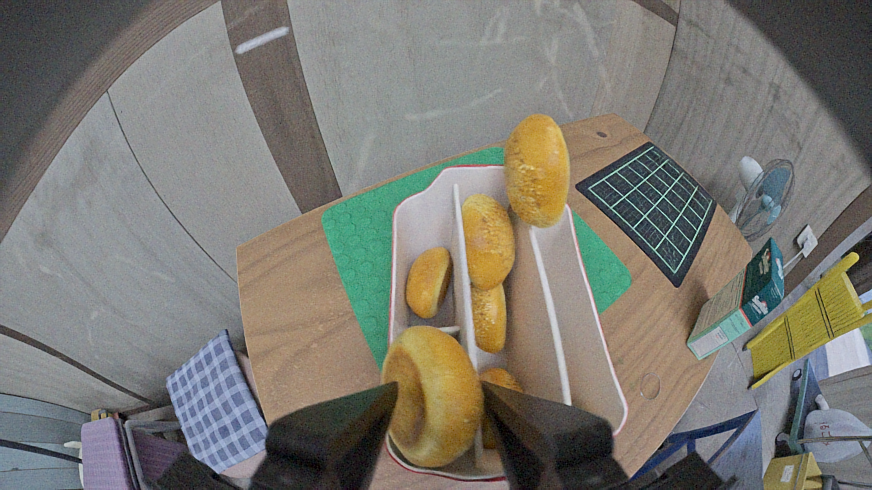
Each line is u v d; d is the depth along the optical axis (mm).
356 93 331
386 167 454
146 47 101
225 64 204
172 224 288
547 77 462
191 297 396
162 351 420
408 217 245
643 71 575
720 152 563
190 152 247
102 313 225
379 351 275
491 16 320
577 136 518
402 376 131
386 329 289
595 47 442
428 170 440
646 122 821
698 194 422
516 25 346
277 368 261
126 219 216
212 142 261
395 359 138
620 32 427
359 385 256
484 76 404
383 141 413
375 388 109
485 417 184
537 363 171
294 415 65
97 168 129
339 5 227
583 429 56
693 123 629
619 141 519
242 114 263
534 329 180
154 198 242
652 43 491
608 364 157
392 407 115
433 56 340
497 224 194
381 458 211
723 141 531
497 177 216
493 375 198
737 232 362
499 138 533
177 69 161
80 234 132
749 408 428
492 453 154
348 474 73
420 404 110
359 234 366
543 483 52
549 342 152
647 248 344
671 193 418
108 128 118
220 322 489
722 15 229
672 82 628
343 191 444
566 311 232
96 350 221
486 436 172
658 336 267
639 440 195
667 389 224
